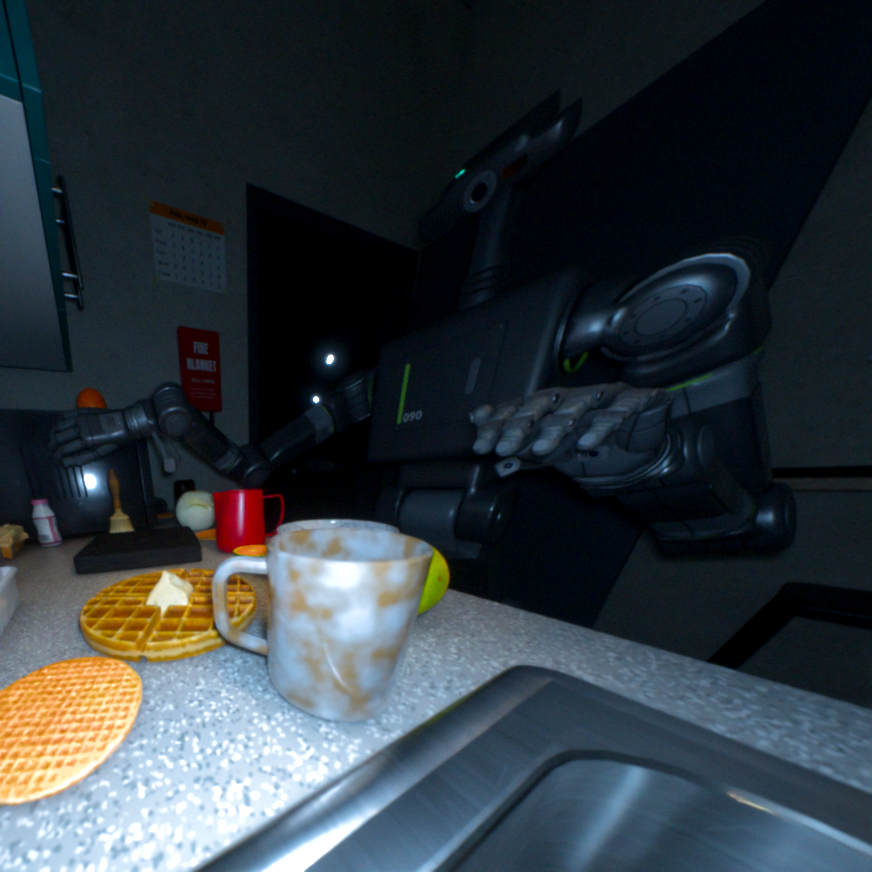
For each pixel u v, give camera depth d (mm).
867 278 697
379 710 142
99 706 159
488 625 223
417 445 572
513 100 1125
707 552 407
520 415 221
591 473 270
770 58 674
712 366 330
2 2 249
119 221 921
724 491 311
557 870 141
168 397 490
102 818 110
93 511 682
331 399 678
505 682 160
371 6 1024
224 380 1219
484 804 105
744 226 733
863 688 787
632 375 373
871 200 679
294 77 995
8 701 166
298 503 5178
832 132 635
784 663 874
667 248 829
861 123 674
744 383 328
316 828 100
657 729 129
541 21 1033
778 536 354
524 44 1076
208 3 852
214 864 92
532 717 139
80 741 139
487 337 450
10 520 617
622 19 902
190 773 125
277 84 981
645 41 877
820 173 652
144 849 100
